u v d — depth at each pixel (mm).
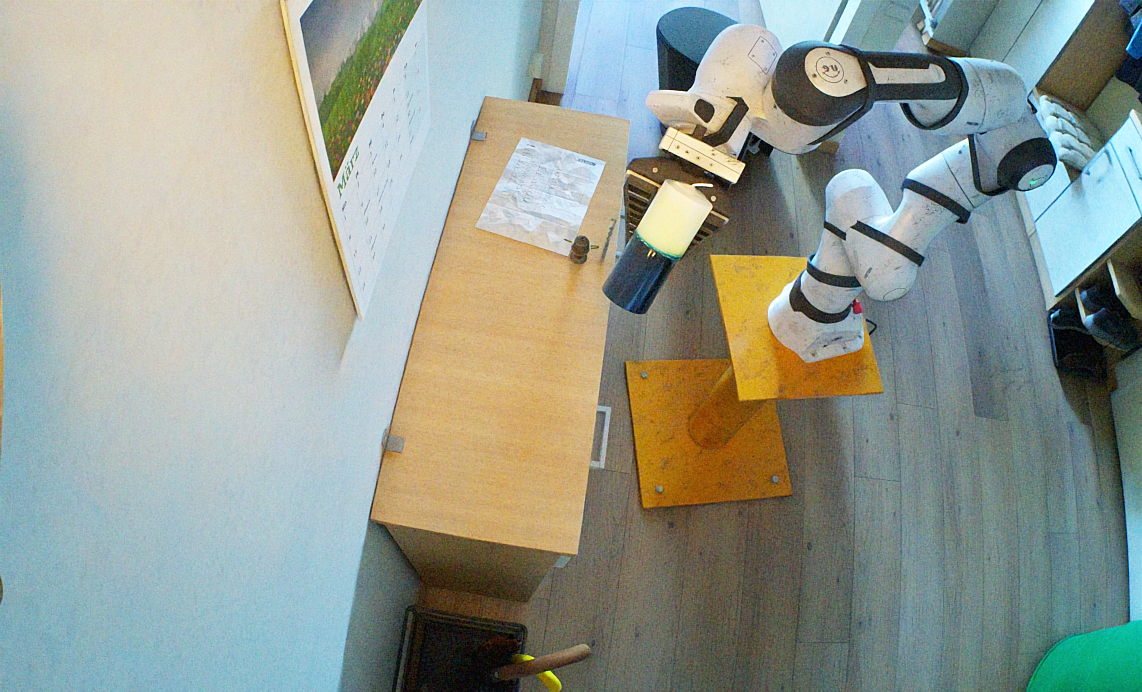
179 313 336
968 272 2435
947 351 2243
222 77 323
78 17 187
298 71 409
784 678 1680
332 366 663
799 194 2480
